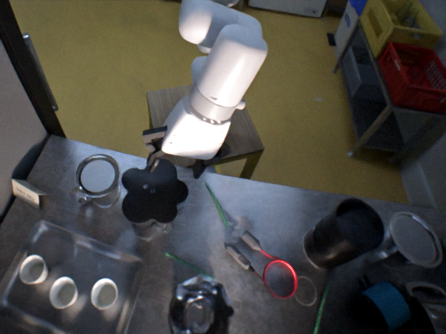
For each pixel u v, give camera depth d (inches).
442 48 63.35
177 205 20.96
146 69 95.06
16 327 20.11
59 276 23.53
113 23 112.26
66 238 25.89
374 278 23.83
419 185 62.02
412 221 23.64
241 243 26.29
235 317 21.86
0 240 25.33
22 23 110.91
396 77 64.24
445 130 58.35
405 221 23.65
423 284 23.02
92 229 26.80
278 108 84.86
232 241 26.42
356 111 76.52
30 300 22.09
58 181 30.22
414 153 66.38
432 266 20.85
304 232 26.96
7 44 26.50
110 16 115.52
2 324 20.91
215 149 19.92
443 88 61.09
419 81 63.39
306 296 22.92
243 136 42.34
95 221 27.40
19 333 20.58
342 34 98.02
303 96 88.35
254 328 21.32
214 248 25.95
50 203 28.39
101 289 22.77
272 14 120.05
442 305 20.42
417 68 66.69
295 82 92.60
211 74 16.52
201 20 17.73
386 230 24.02
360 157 72.76
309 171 70.14
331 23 117.16
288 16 119.48
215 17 17.90
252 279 23.96
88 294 22.68
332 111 84.16
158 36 107.36
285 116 82.76
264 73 95.24
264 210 28.70
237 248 25.95
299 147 75.28
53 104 38.49
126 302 22.40
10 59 27.25
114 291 22.77
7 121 27.25
